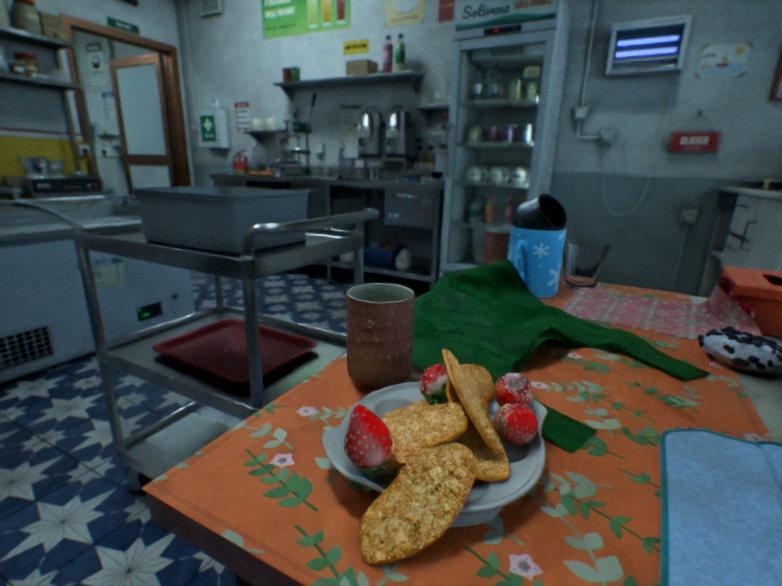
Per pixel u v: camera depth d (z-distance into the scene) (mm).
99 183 3552
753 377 470
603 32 2714
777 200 1689
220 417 1363
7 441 1449
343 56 3611
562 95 2908
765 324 591
